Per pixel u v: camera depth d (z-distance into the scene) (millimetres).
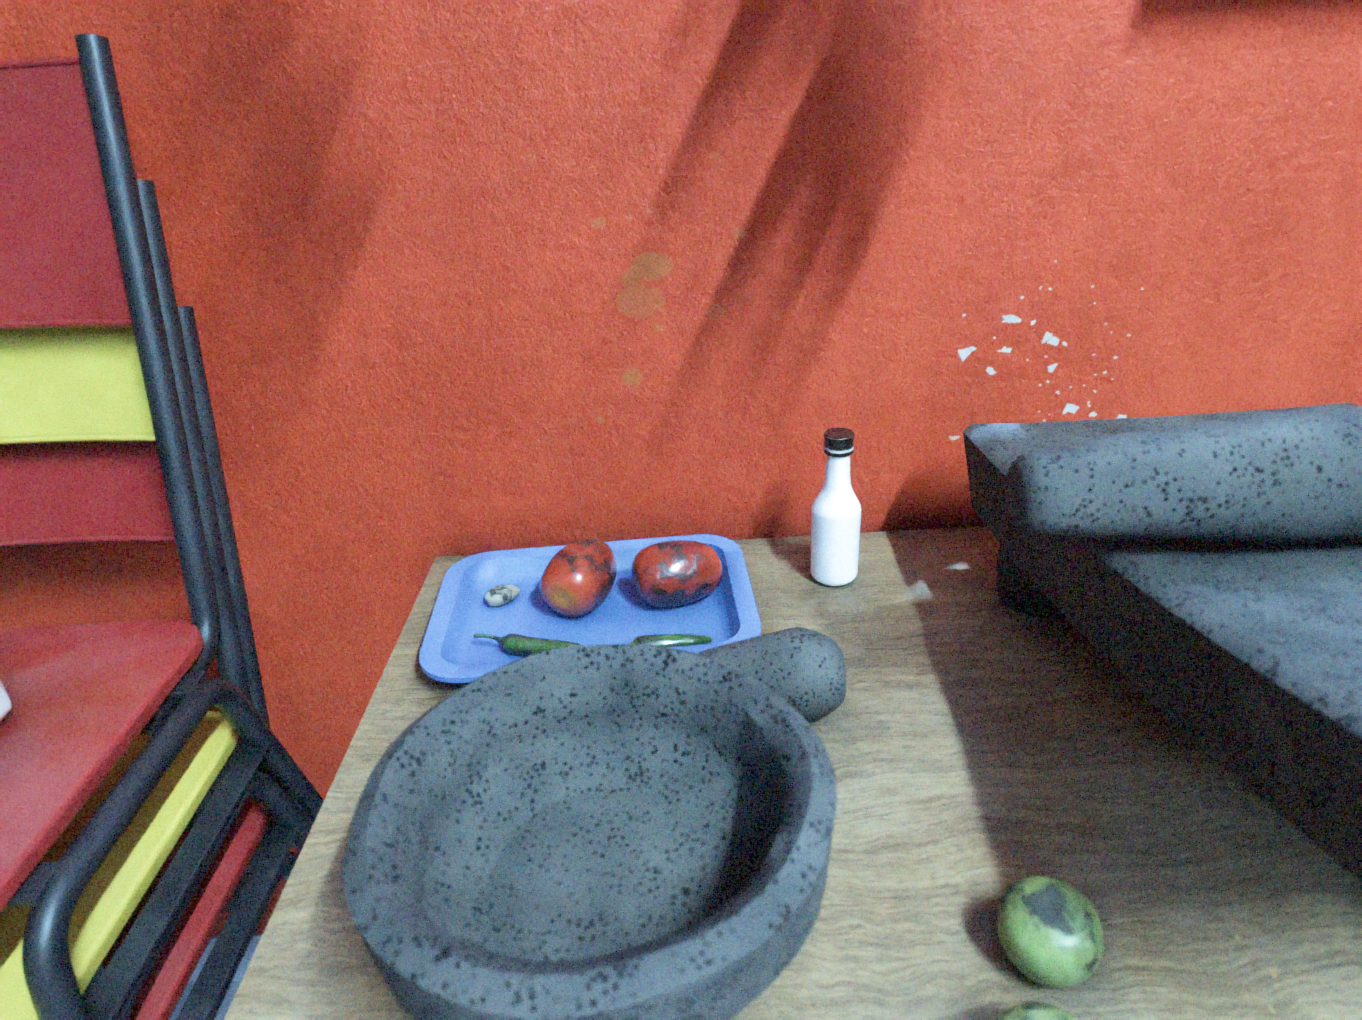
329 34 598
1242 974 396
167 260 603
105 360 627
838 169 644
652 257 668
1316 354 717
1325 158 647
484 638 654
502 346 701
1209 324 704
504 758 433
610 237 663
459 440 738
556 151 635
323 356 702
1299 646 340
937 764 520
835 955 415
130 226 571
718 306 689
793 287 683
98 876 537
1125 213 662
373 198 647
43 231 588
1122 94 624
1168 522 424
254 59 604
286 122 622
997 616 650
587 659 440
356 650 836
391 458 744
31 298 601
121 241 572
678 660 433
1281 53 614
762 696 403
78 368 632
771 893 309
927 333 703
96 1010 470
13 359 634
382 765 379
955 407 732
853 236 666
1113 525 426
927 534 763
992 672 593
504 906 380
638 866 395
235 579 673
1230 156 645
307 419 726
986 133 634
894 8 597
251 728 637
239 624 680
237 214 650
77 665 588
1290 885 435
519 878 393
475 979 287
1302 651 336
